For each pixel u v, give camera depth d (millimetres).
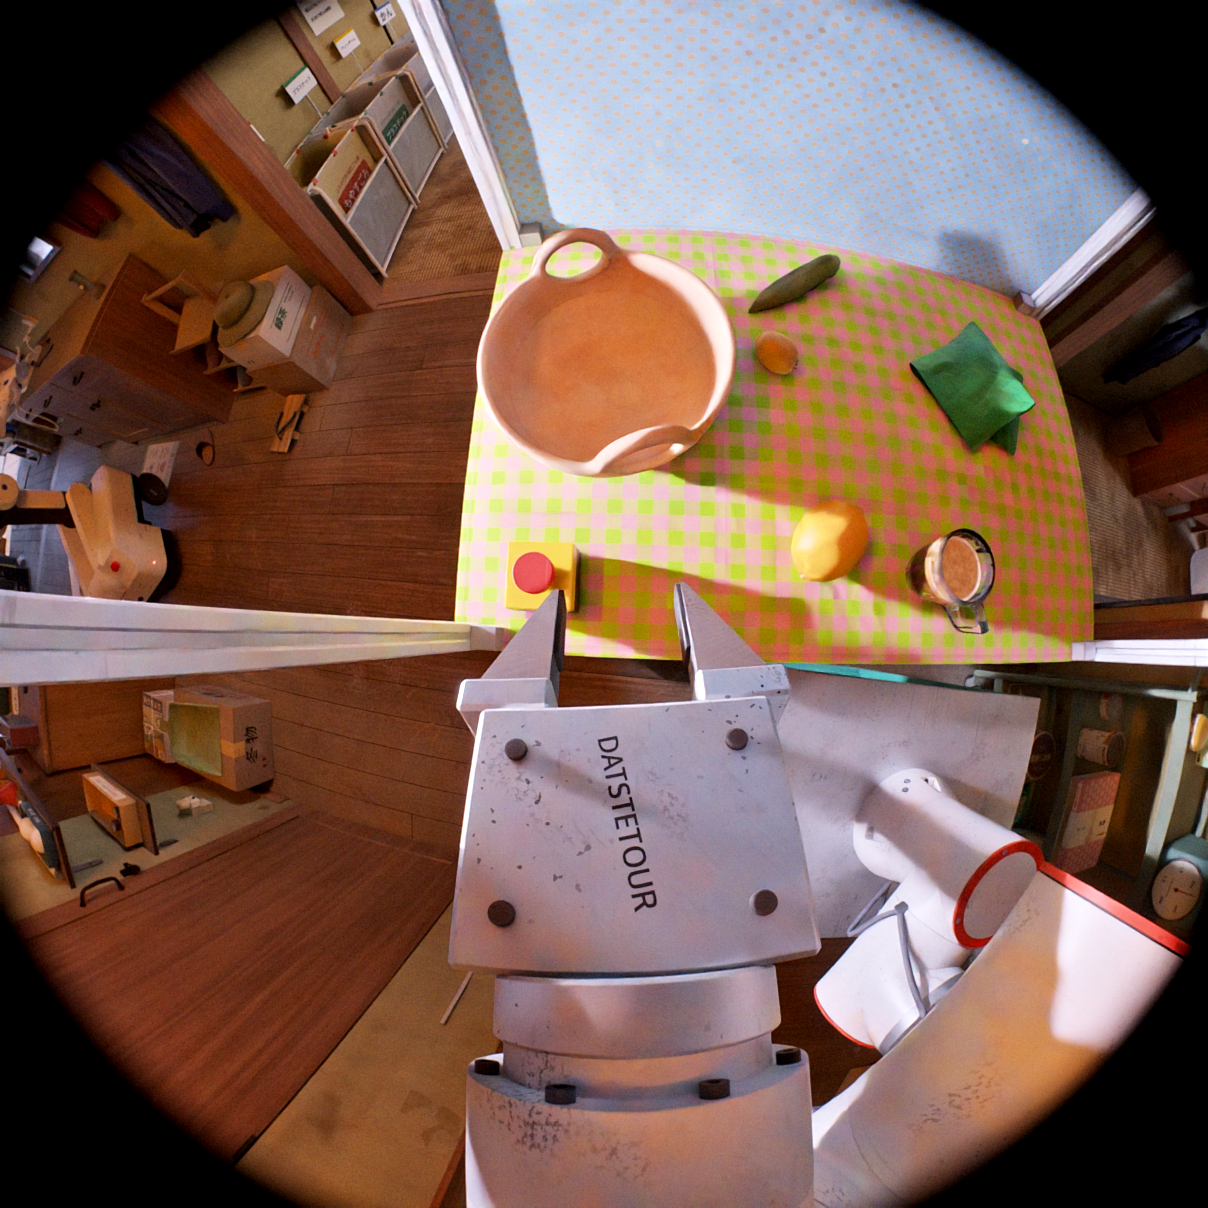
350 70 918
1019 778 458
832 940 1138
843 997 309
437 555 1322
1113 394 1011
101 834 662
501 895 88
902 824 410
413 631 355
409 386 1371
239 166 586
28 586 1659
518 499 511
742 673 139
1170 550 1043
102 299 677
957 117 208
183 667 139
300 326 1179
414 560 1329
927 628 460
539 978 70
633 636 491
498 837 99
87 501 1081
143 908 528
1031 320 458
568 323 487
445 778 1282
